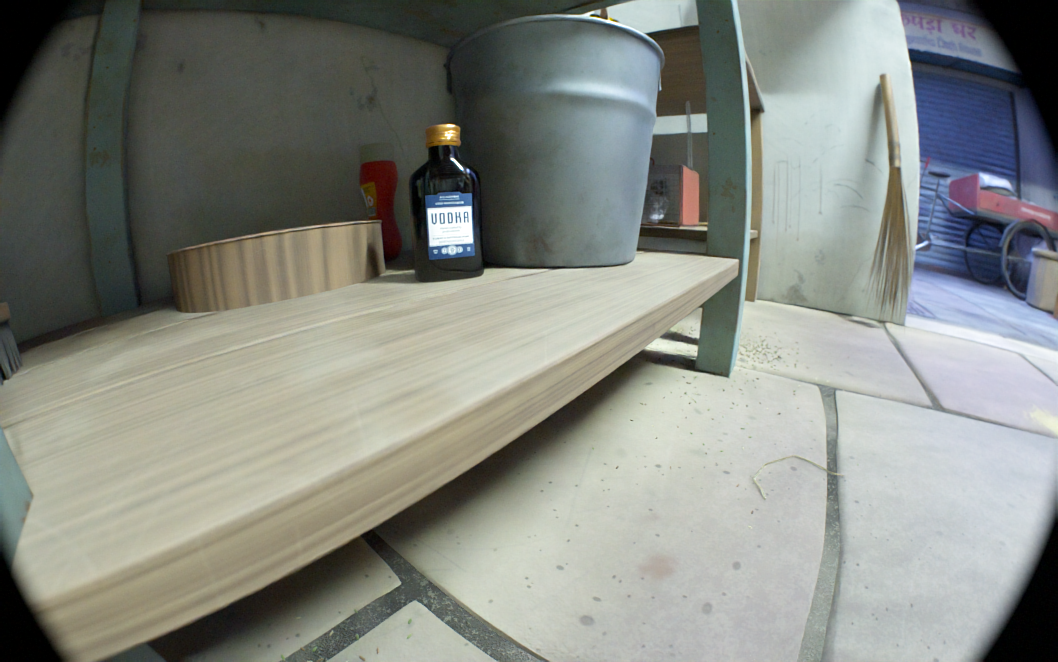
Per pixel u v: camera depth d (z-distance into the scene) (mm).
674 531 270
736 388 506
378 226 390
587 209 355
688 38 520
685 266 401
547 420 456
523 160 341
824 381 501
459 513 305
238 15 371
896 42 523
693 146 1079
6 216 172
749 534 251
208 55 363
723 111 437
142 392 112
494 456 388
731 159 454
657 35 546
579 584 230
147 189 359
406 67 654
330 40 515
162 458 74
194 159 407
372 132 642
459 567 248
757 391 491
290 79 488
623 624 194
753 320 845
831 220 861
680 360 622
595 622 198
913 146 615
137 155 331
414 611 208
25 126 158
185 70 344
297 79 498
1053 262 834
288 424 98
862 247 815
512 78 308
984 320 799
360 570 237
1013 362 434
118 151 272
